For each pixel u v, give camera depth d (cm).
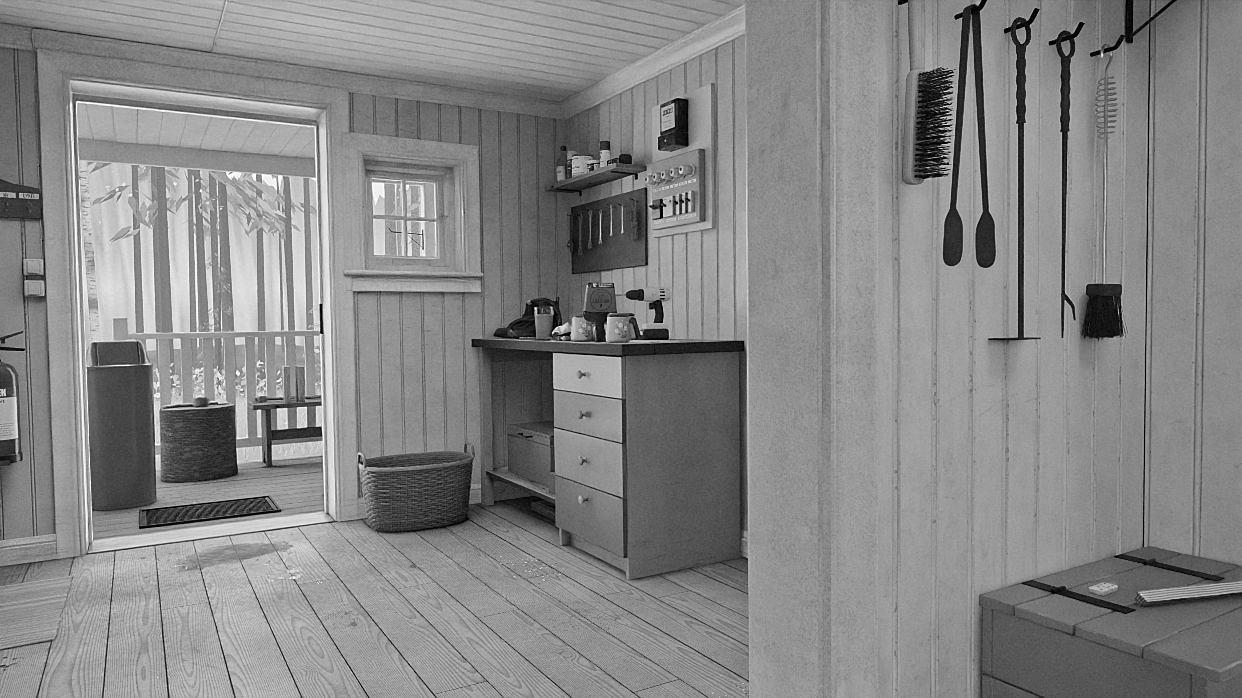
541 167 438.8
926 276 124.8
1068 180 143.2
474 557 326.2
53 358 328.9
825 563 114.7
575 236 436.6
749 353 126.3
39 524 329.4
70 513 333.5
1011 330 136.0
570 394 326.4
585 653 230.7
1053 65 140.1
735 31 317.2
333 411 386.8
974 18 124.9
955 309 128.4
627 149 391.5
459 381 418.4
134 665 226.3
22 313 324.7
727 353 315.7
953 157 123.7
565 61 368.1
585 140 427.2
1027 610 123.4
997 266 133.6
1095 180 147.7
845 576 115.4
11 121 321.3
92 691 210.4
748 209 125.4
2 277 321.1
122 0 293.2
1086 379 147.7
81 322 348.9
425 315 408.4
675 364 303.3
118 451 417.7
